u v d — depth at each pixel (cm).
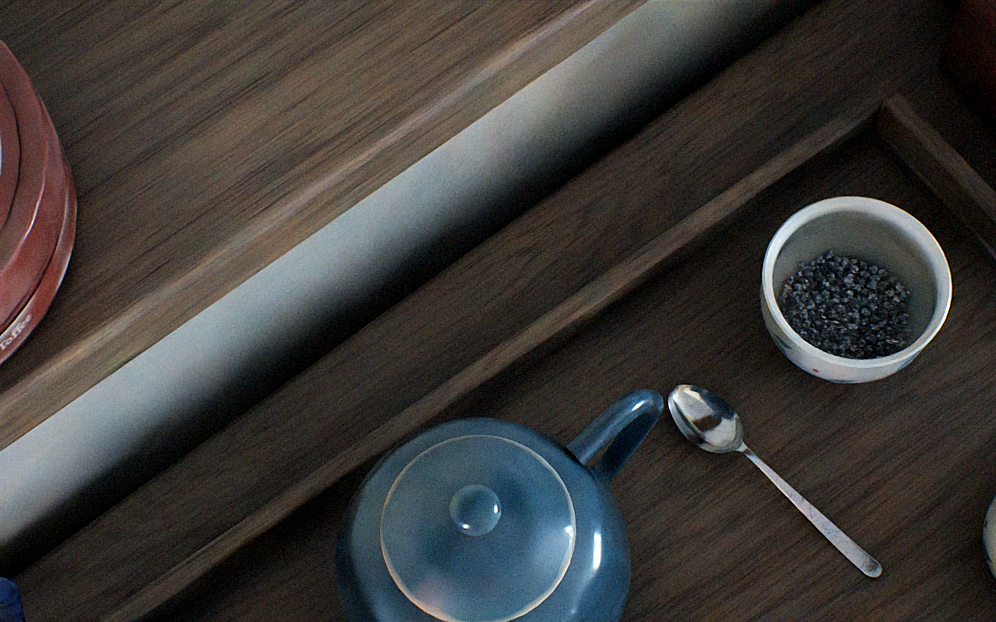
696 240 89.3
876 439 86.7
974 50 90.8
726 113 95.3
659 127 95.1
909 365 88.2
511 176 94.6
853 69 96.2
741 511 85.4
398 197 87.0
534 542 71.8
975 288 89.7
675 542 84.9
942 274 83.6
